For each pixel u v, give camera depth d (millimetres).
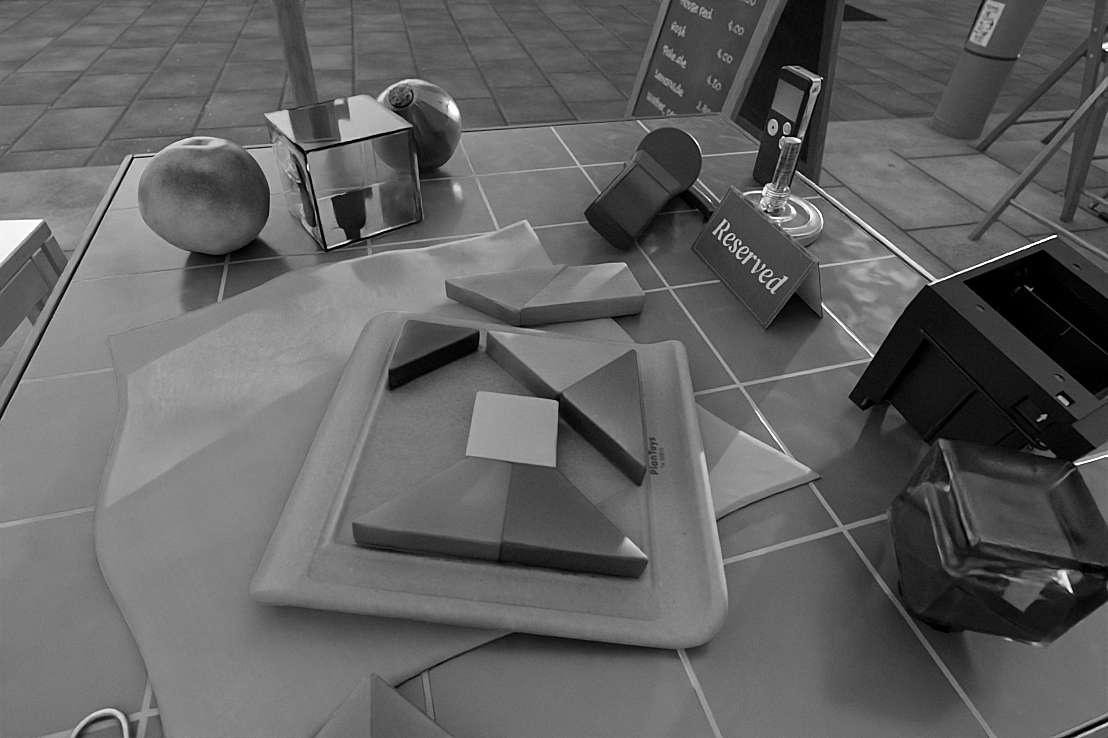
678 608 239
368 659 227
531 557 241
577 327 383
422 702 218
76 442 298
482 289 383
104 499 273
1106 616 254
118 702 213
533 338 329
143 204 383
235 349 354
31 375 331
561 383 306
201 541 260
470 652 233
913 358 307
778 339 385
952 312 260
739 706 222
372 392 304
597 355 325
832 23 1490
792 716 220
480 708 218
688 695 224
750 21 1501
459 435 292
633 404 301
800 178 565
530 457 269
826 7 1491
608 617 234
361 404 297
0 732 204
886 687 229
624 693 224
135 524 264
